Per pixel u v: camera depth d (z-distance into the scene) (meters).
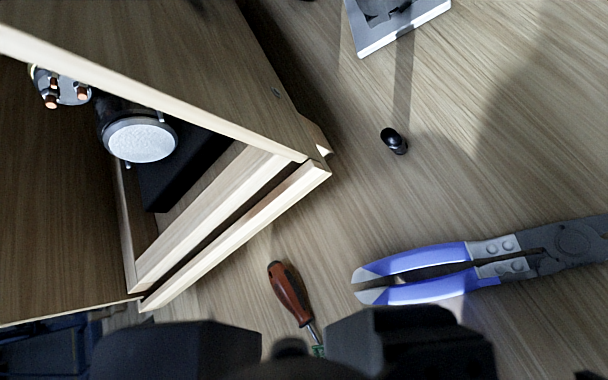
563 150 0.175
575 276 0.165
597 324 0.157
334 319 0.254
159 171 0.309
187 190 0.324
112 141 0.238
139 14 0.128
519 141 0.189
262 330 0.302
